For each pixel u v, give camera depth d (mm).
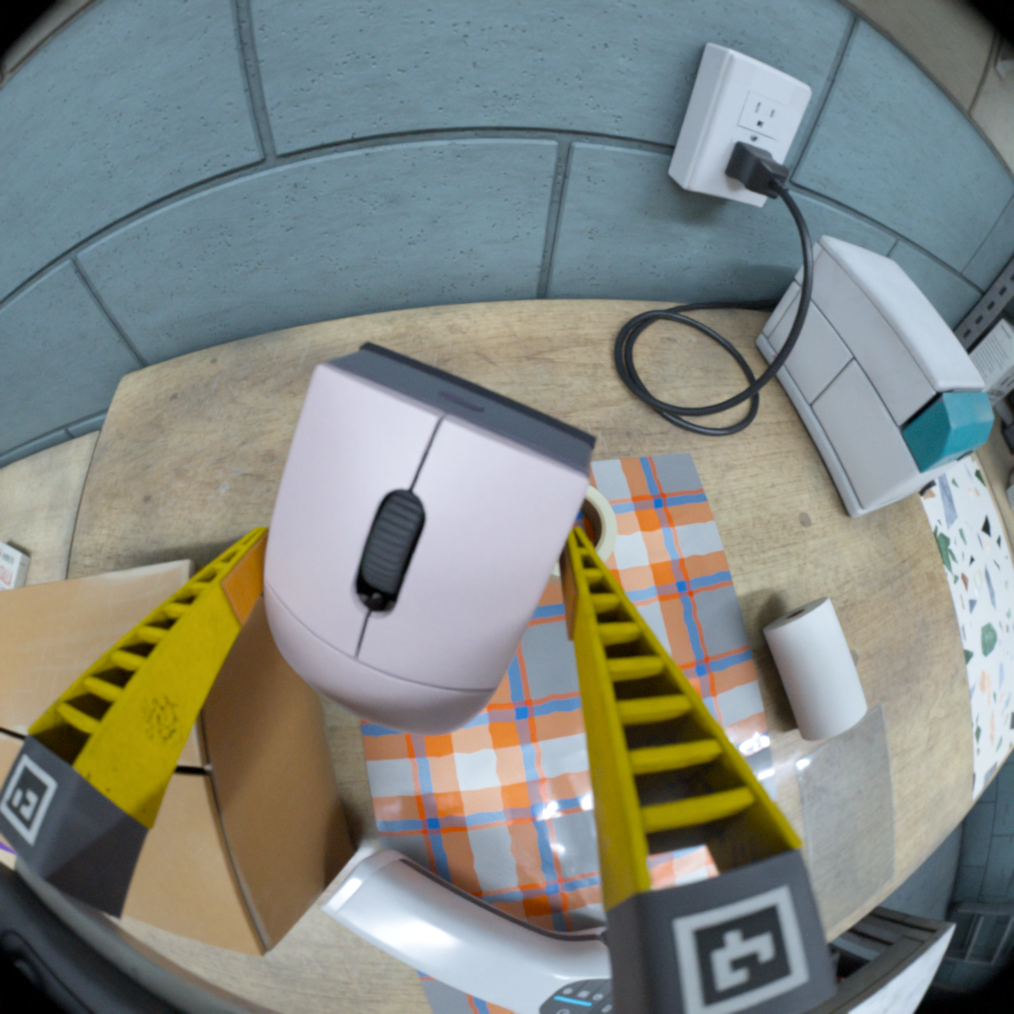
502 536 72
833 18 77
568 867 172
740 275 340
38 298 171
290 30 104
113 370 287
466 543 72
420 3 111
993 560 275
